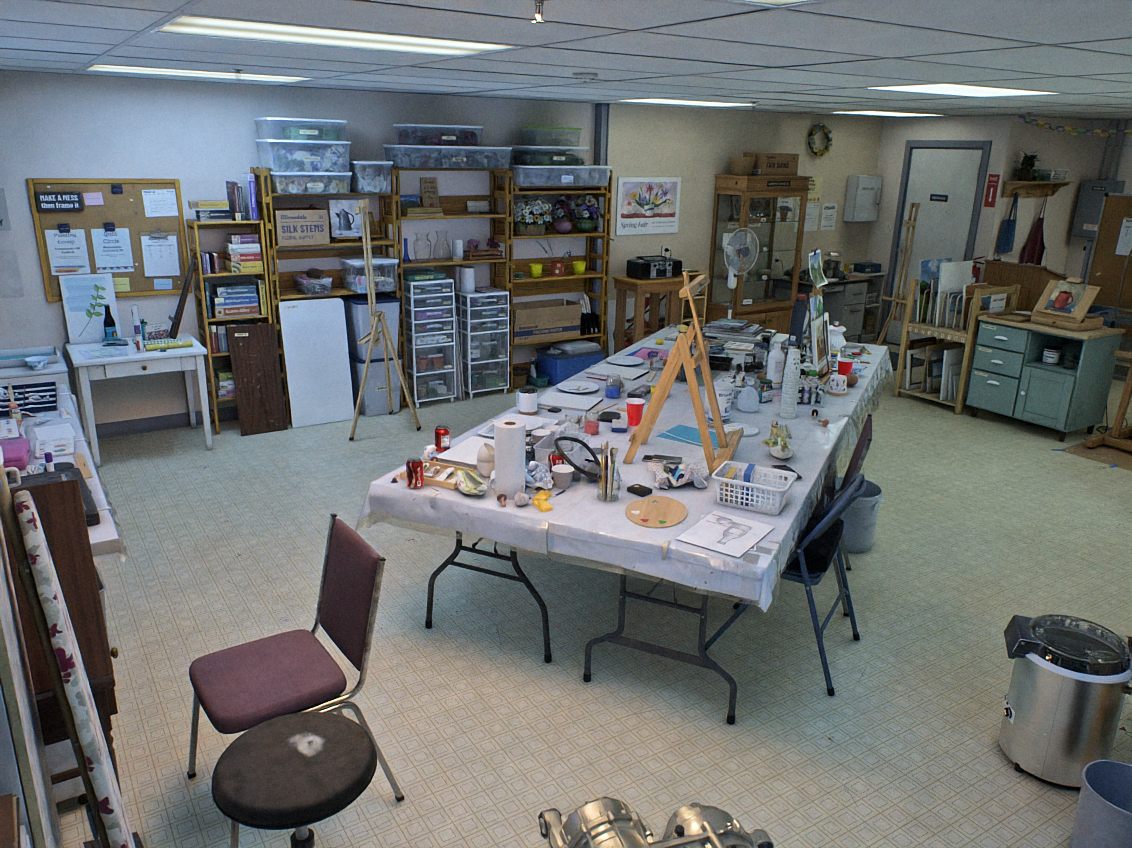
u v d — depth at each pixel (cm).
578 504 320.2
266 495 507.5
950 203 864.8
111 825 174.4
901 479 554.9
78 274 562.8
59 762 262.6
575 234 723.3
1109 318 696.1
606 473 320.2
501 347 728.9
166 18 266.6
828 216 909.2
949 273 702.2
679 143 781.6
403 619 379.1
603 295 755.3
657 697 329.4
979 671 351.1
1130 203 671.6
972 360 686.9
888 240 931.0
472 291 691.4
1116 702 277.1
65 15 267.4
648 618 384.4
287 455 572.2
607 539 296.9
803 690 335.9
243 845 256.7
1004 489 542.3
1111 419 691.8
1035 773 289.3
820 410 443.0
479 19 252.6
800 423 421.2
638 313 744.8
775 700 329.4
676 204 796.6
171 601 389.8
